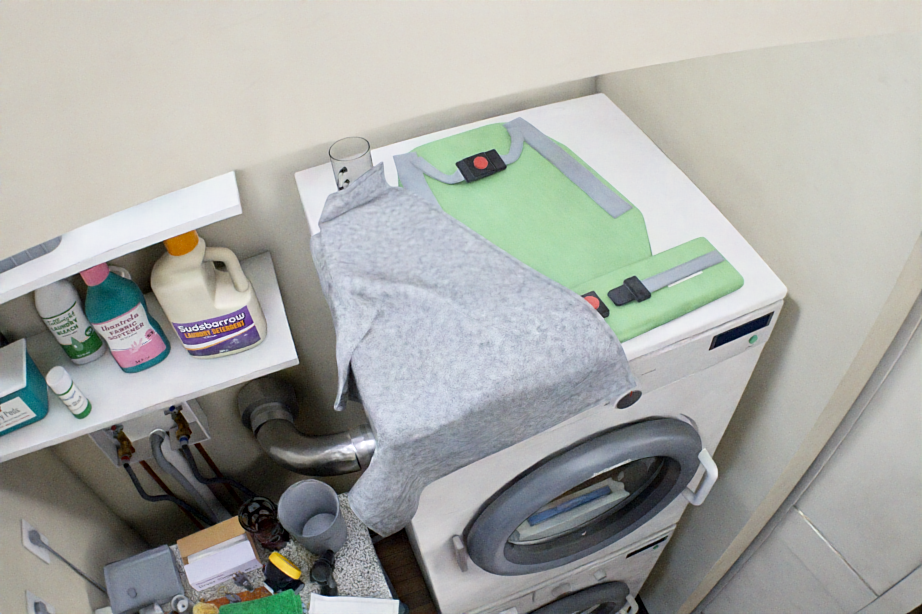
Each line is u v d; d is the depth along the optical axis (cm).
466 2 30.8
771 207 96.8
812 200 86.9
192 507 178.4
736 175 102.9
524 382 81.7
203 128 30.5
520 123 116.9
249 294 115.2
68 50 24.6
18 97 24.9
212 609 138.6
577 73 36.3
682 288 89.5
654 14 34.9
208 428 165.7
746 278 93.0
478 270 94.0
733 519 137.5
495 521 101.8
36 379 112.5
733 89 95.4
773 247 99.6
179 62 27.5
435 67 33.0
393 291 90.4
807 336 97.4
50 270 87.2
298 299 151.8
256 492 202.2
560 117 120.5
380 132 128.4
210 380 117.8
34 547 123.9
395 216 103.5
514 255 96.2
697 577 164.4
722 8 36.0
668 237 99.0
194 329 114.0
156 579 144.7
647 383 93.6
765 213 98.8
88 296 105.0
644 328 86.3
